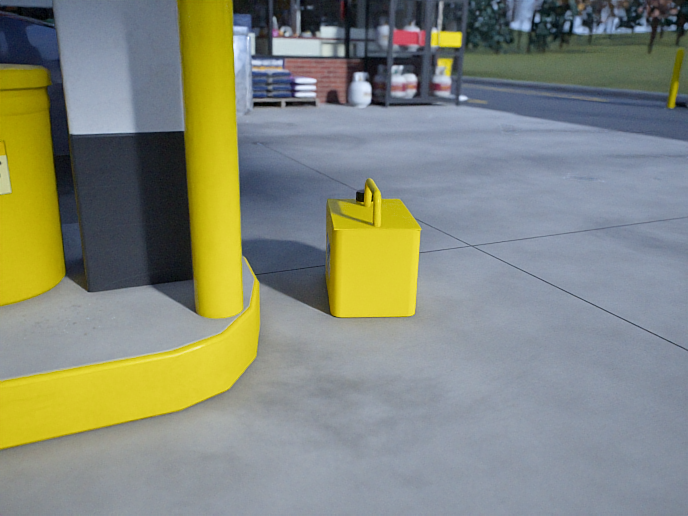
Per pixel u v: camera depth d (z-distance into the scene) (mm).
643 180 3839
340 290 1731
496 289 2003
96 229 1474
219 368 1326
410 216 1813
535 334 1687
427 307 1848
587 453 1186
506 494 1071
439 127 6317
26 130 1369
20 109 1340
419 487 1083
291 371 1462
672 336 1694
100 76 1379
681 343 1654
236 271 1382
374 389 1393
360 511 1023
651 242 2553
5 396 1117
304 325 1708
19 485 1064
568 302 1911
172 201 1532
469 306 1863
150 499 1039
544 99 10690
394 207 1913
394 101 8417
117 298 1485
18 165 1365
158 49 1413
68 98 1367
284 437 1213
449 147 4993
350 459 1153
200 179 1285
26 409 1141
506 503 1049
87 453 1152
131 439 1196
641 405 1355
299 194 3250
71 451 1156
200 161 1272
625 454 1186
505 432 1246
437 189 3448
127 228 1505
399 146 4983
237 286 1396
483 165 4224
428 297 1924
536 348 1606
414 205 3075
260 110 7616
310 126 6145
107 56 1373
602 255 2371
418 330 1694
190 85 1227
